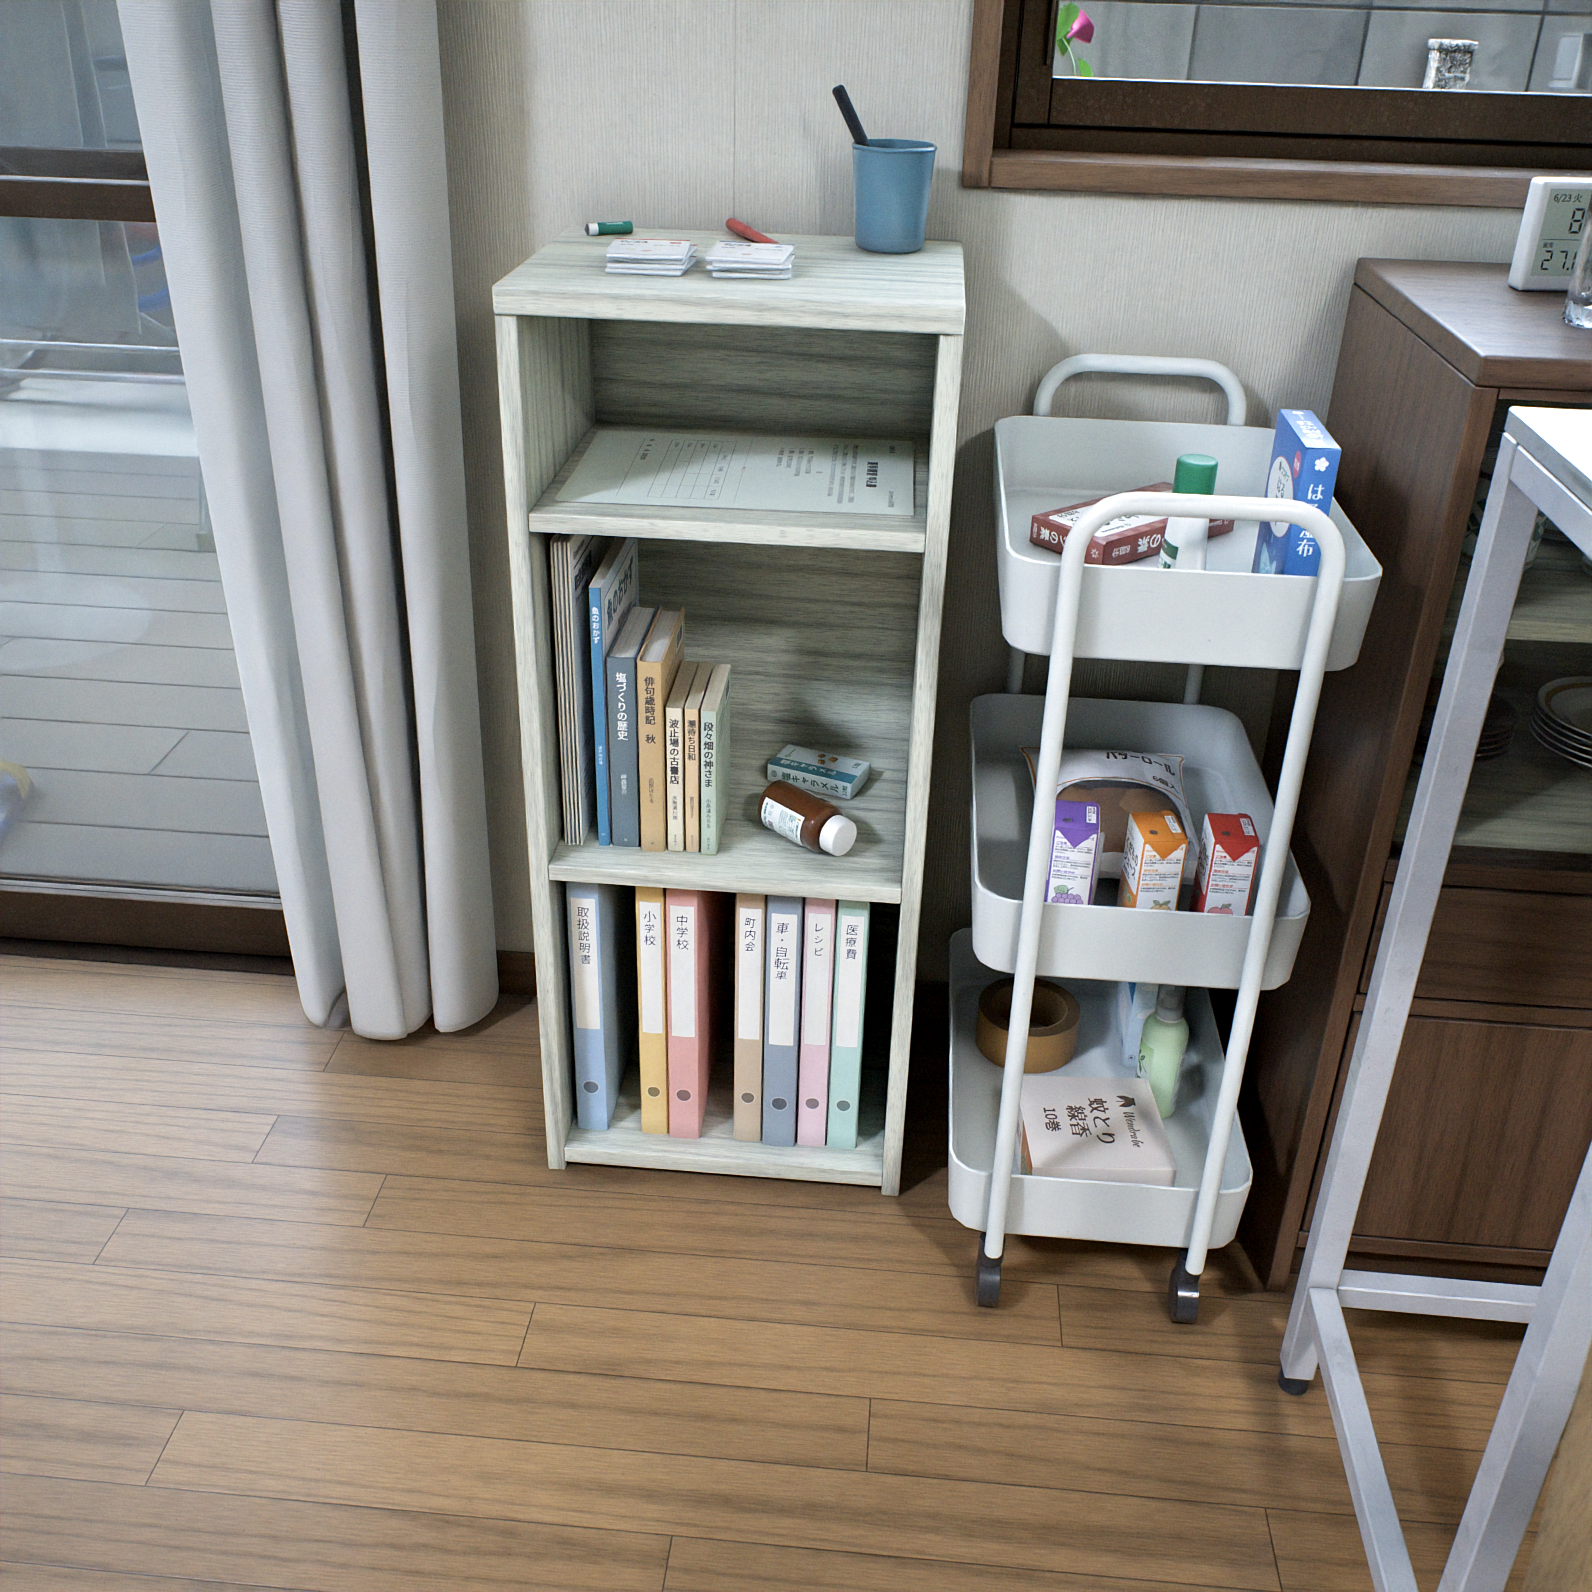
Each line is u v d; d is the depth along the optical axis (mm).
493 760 1746
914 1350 1429
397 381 1475
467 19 1393
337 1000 1840
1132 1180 1438
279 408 1429
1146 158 1429
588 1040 1580
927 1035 1839
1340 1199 1285
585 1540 1252
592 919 1512
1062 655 1145
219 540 1541
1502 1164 1404
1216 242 1427
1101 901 1403
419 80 1323
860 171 1337
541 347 1300
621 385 1518
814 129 1411
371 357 1459
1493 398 1094
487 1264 1507
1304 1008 1426
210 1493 1281
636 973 1753
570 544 1348
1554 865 1277
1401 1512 1293
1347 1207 1288
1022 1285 1501
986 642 1629
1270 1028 1546
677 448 1455
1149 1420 1367
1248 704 1637
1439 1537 1274
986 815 1535
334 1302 1461
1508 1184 1414
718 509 1311
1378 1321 1473
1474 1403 1392
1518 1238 1442
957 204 1431
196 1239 1526
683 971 1527
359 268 1469
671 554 1595
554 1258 1516
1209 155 1459
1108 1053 1673
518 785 1758
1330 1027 1352
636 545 1526
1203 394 1492
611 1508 1278
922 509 1324
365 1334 1429
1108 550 1316
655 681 1394
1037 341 1482
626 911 1659
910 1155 1657
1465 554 1308
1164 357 1451
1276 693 1608
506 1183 1605
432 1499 1281
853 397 1505
